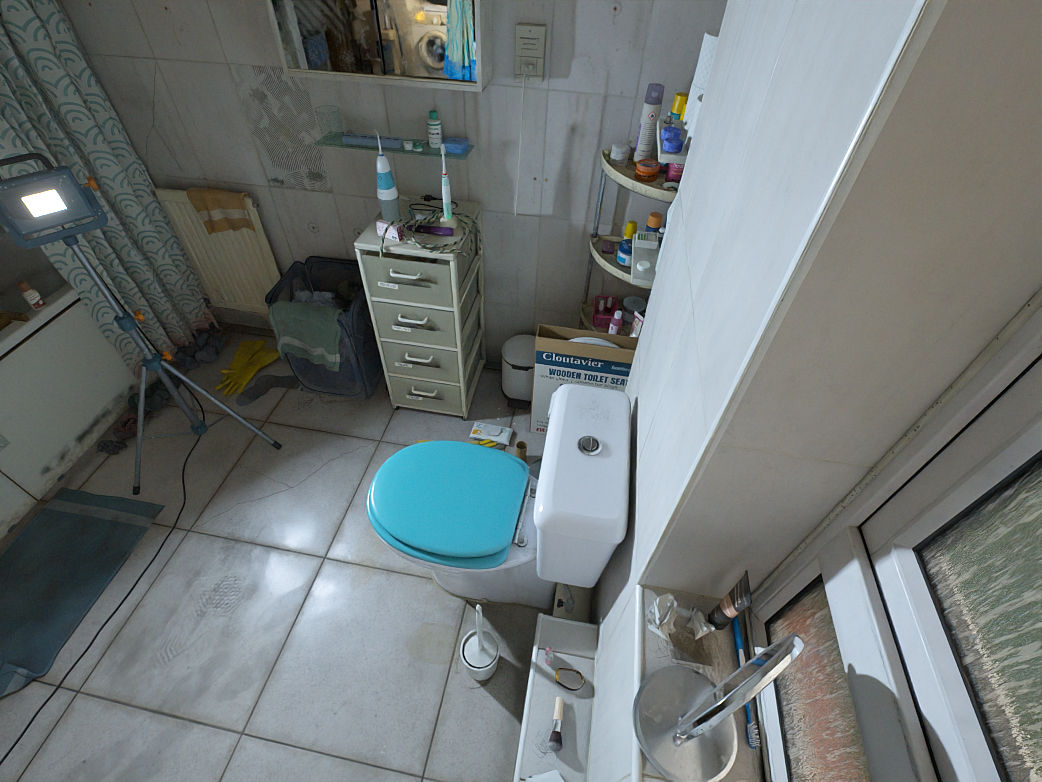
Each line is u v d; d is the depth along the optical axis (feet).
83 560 5.413
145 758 4.232
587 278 6.311
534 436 6.870
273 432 6.771
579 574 3.812
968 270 1.239
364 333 7.213
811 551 2.183
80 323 6.110
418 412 7.108
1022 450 1.322
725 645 2.632
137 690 4.587
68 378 6.061
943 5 0.896
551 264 6.436
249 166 6.184
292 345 6.531
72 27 5.332
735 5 2.504
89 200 4.346
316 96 5.431
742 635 2.669
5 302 6.878
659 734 2.295
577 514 3.224
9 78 4.804
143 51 5.394
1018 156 1.045
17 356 5.449
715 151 2.489
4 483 5.499
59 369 5.935
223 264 7.194
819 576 2.161
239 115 5.734
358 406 7.149
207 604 5.158
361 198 6.234
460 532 4.205
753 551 2.378
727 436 1.834
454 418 7.050
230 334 8.156
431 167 5.786
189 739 4.342
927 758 1.425
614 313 6.405
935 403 1.544
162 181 6.563
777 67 1.702
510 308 7.068
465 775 4.241
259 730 4.410
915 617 1.591
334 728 4.444
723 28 2.723
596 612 4.586
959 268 1.239
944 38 0.931
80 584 5.230
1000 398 1.396
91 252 5.868
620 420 3.796
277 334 6.278
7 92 4.817
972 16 0.901
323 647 4.913
